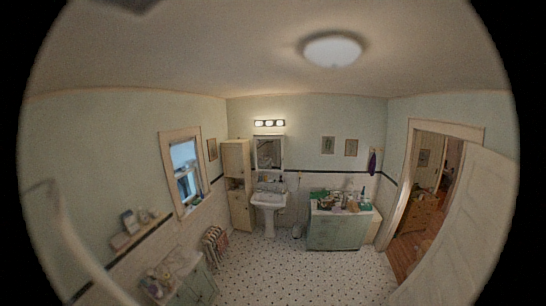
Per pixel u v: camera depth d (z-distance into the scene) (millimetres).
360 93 1759
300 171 2345
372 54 560
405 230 1797
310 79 1284
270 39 547
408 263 1252
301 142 2294
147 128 1003
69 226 108
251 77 1203
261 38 535
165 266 940
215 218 2094
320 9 310
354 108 1970
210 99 1939
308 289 1414
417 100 1085
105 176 615
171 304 636
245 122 2410
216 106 2112
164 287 721
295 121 2232
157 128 1116
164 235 1113
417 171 1890
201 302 993
